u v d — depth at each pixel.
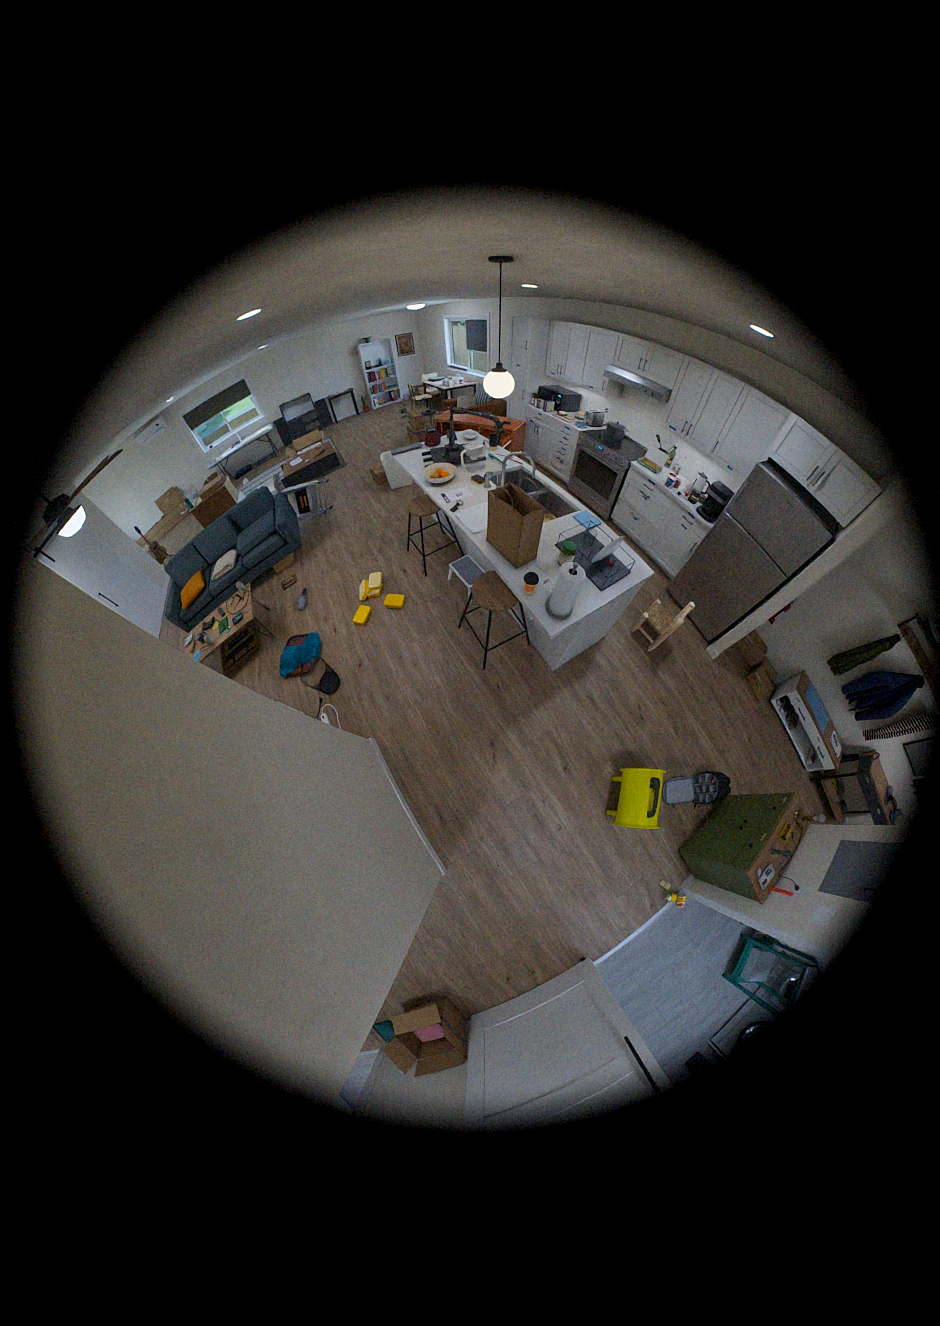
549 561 1.561
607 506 2.801
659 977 1.083
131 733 0.273
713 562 1.849
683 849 1.494
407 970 1.277
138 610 2.230
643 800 1.475
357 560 2.820
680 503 1.951
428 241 0.306
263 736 0.763
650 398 1.859
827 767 1.327
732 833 1.207
